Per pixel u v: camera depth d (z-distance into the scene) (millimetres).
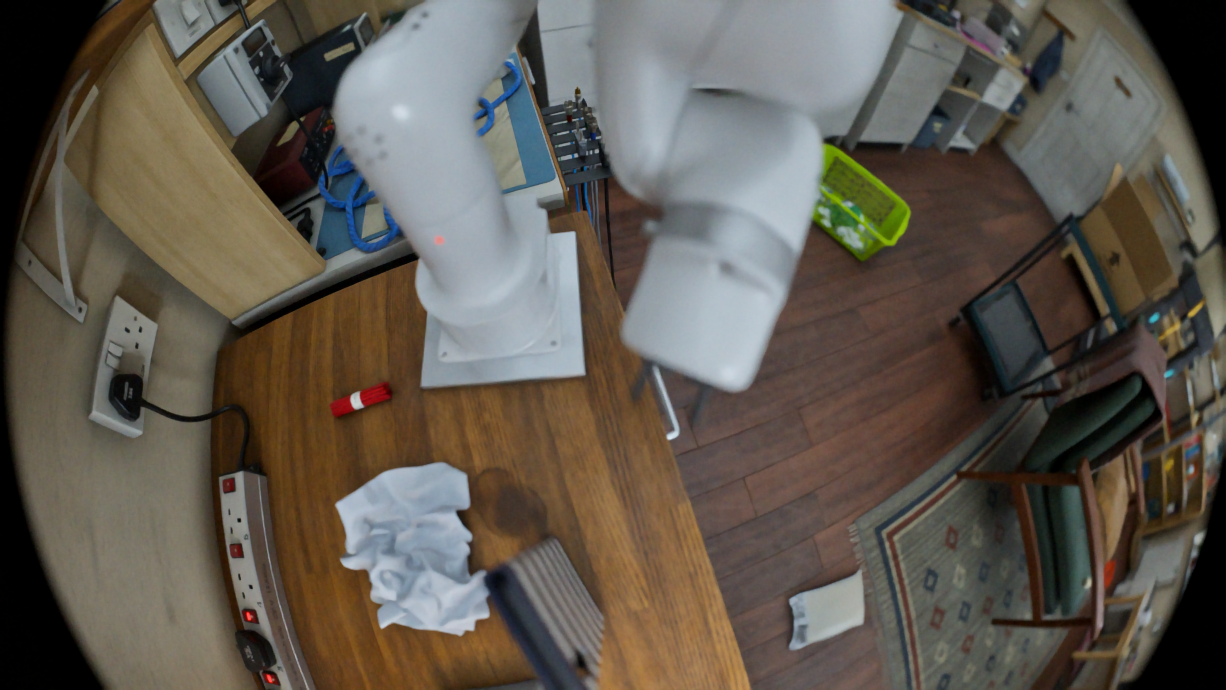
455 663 257
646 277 195
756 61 105
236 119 206
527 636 147
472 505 320
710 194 166
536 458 338
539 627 147
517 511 319
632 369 372
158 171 152
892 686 706
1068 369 652
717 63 115
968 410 1089
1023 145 1756
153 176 150
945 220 1482
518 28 197
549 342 366
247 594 219
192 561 207
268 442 329
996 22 798
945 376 1146
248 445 325
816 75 101
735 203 161
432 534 298
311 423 342
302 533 293
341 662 239
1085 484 408
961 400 1106
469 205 219
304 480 316
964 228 1475
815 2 75
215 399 344
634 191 207
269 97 224
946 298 1286
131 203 142
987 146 1957
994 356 980
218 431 327
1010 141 1892
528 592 161
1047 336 1231
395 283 411
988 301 1090
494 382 358
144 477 174
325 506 308
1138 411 254
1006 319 1061
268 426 337
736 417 1100
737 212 163
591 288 407
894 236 1162
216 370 361
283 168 424
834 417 1095
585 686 138
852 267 1321
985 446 1023
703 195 168
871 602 854
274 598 239
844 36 83
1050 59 895
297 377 362
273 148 458
